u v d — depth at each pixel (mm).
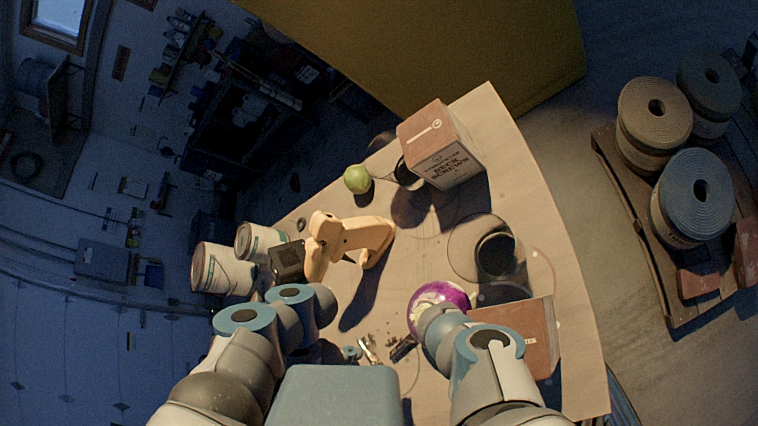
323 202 686
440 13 678
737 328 293
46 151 1666
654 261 617
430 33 736
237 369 58
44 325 1196
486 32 743
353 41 729
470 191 428
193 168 2505
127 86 1961
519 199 370
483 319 261
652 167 557
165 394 1911
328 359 113
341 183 657
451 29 729
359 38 723
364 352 469
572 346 265
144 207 2606
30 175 1414
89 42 1341
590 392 227
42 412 739
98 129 2257
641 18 711
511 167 389
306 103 2605
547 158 1002
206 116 1964
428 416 361
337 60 777
